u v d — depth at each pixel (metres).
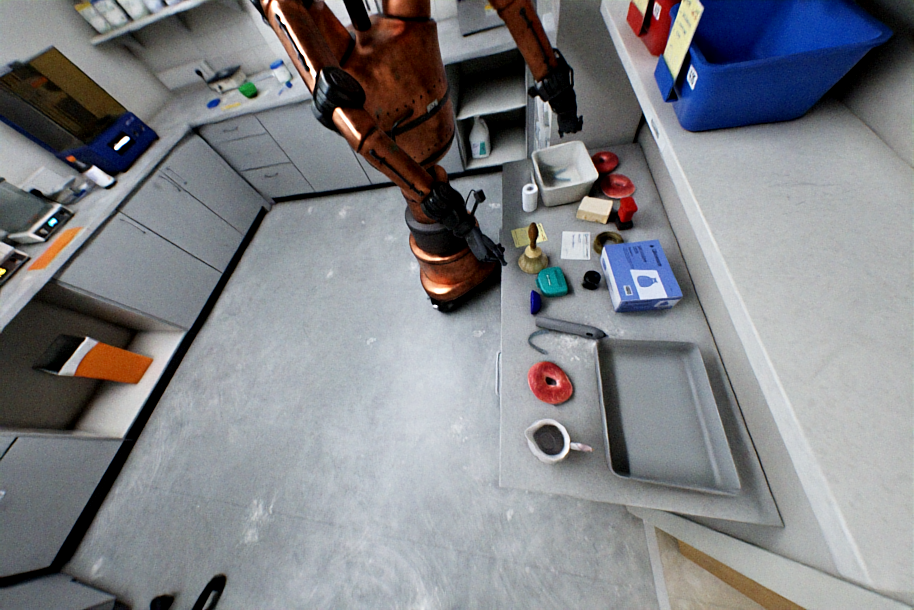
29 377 1.789
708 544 0.632
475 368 1.601
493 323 1.712
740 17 0.401
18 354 1.752
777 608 0.646
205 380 2.017
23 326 1.773
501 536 1.213
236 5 1.982
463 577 1.177
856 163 0.310
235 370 1.998
